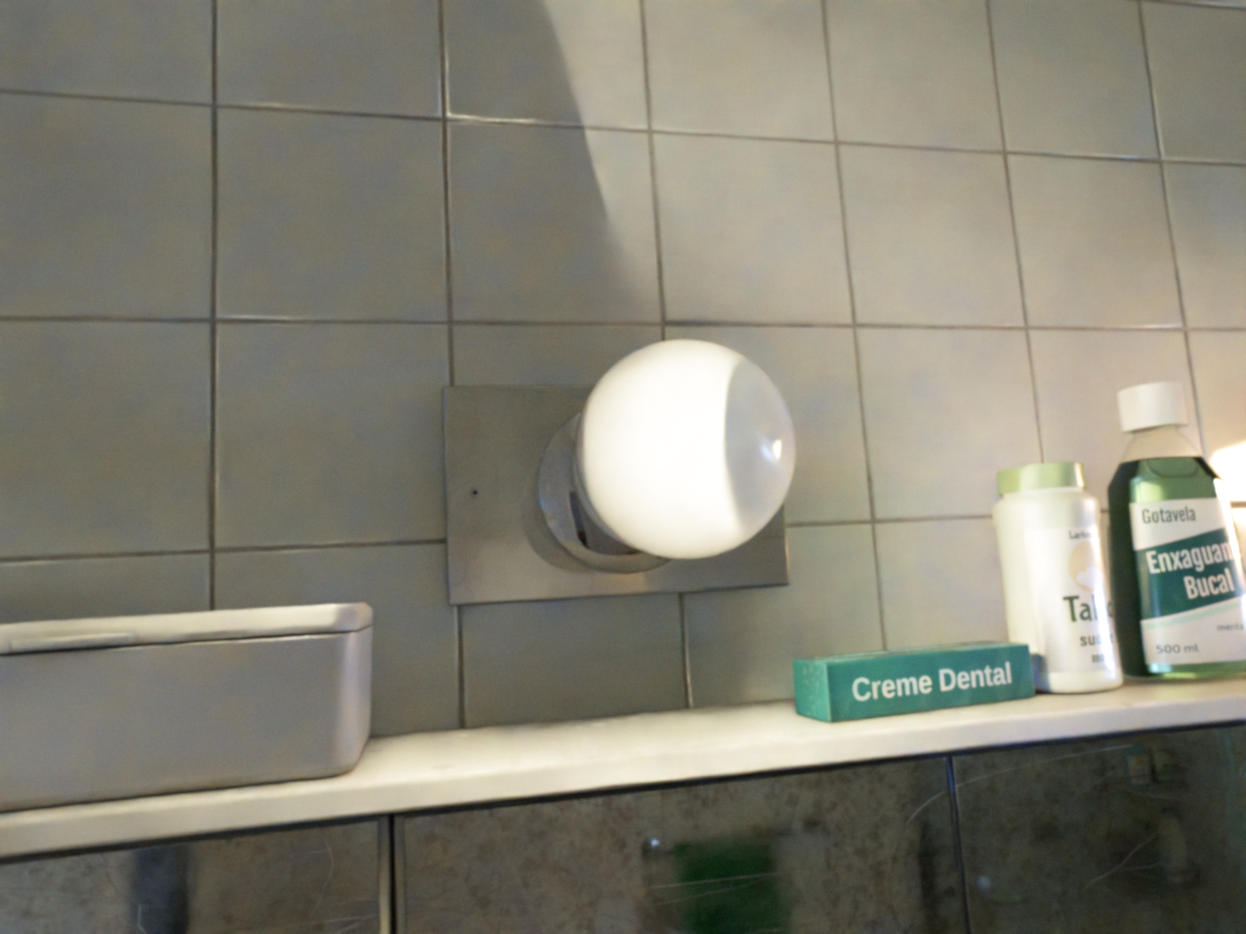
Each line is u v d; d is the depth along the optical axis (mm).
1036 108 714
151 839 379
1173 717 495
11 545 511
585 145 624
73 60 558
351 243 578
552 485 554
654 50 647
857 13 690
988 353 671
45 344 530
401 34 607
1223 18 770
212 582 532
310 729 411
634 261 619
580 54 634
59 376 529
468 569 555
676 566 585
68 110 552
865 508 630
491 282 595
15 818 371
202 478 538
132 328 542
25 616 507
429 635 553
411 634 551
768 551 600
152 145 560
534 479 573
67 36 559
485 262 596
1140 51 745
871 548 627
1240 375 719
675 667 584
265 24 587
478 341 587
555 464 557
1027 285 687
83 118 554
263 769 404
